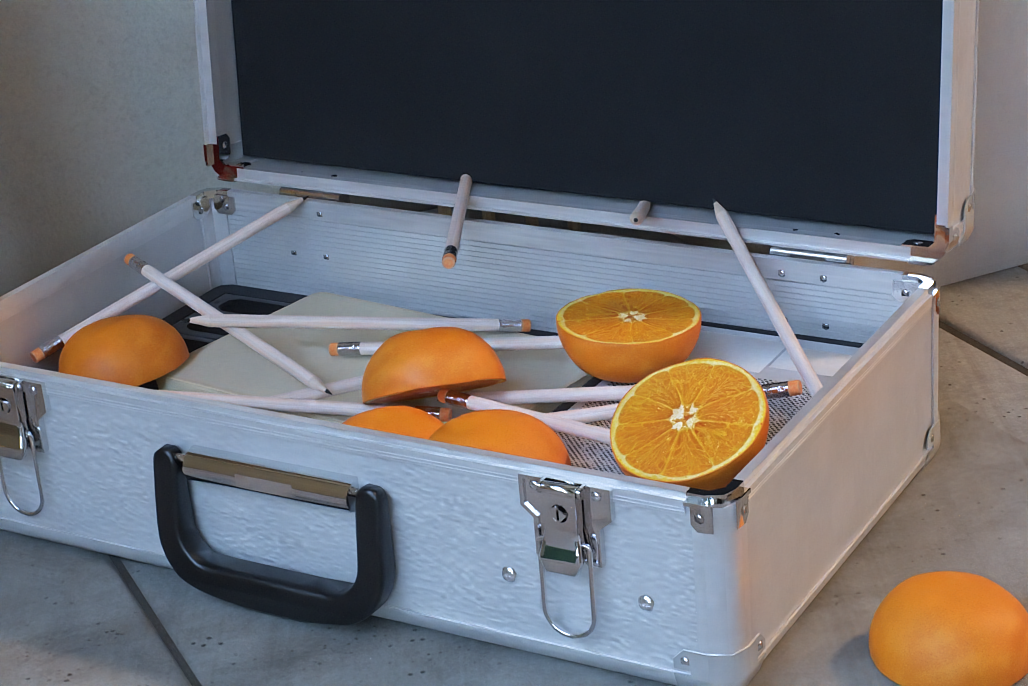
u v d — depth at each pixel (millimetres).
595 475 918
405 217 1238
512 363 1156
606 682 958
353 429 979
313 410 1096
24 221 1413
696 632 922
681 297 1108
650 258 1166
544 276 1207
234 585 1026
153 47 1412
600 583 938
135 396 1038
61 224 1425
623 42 1171
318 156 1296
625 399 987
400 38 1242
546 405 1112
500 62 1214
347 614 995
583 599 946
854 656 962
